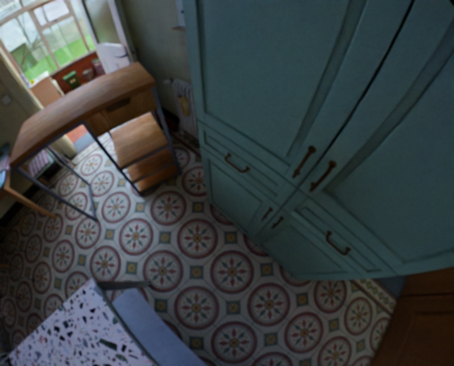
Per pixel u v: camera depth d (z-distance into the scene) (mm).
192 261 1269
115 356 417
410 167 206
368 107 217
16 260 1143
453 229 159
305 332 945
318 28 190
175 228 1407
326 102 276
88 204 1521
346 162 324
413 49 105
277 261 1158
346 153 311
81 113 719
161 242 1345
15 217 1412
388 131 217
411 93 149
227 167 781
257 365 845
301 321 994
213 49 377
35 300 973
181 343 790
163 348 767
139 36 1317
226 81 434
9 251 1181
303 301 1073
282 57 278
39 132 681
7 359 264
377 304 956
